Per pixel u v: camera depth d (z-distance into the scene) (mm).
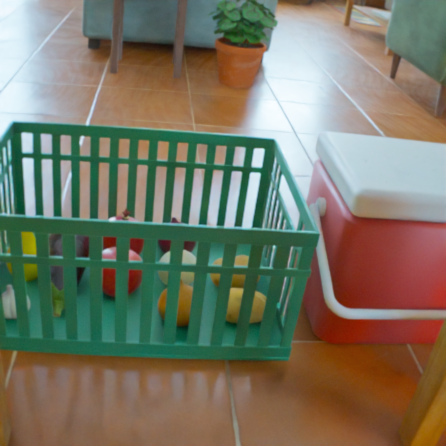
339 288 890
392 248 852
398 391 864
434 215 829
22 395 766
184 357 873
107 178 1377
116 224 740
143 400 792
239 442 748
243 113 1918
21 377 795
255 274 803
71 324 821
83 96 1888
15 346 833
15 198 1068
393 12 2529
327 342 950
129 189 1097
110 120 1718
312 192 1013
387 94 2404
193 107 1910
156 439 735
